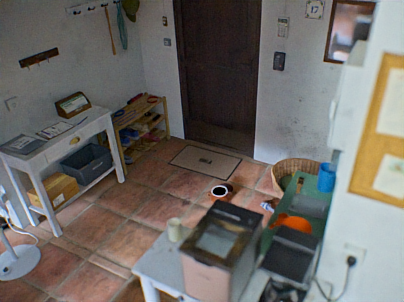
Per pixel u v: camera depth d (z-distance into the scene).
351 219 1.381
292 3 2.803
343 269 1.544
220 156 3.848
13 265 2.611
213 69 3.459
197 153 3.889
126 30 3.447
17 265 2.614
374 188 1.245
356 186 1.279
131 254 2.753
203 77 3.685
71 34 2.889
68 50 2.902
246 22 3.165
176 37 3.449
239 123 3.794
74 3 2.839
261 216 1.530
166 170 3.642
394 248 1.363
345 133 1.554
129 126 3.699
